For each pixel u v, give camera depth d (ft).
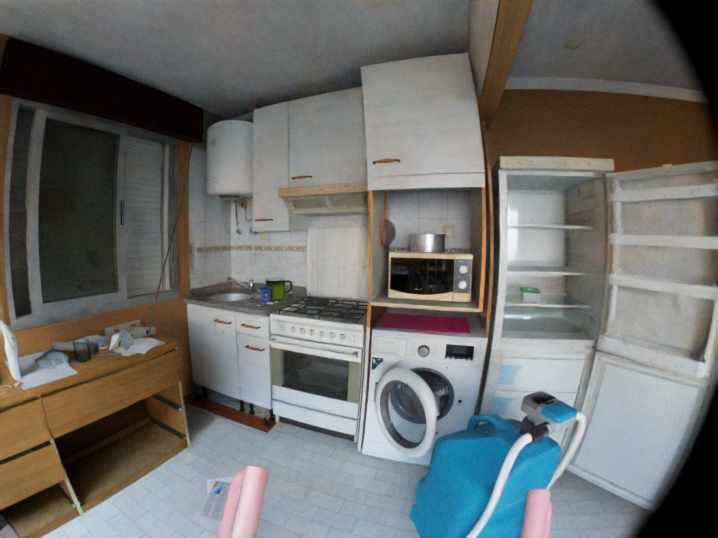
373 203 5.147
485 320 4.427
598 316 3.236
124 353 4.396
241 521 0.954
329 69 5.673
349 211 6.058
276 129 6.674
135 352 4.483
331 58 5.235
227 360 6.778
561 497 2.910
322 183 6.233
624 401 2.518
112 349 4.521
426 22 3.812
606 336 2.789
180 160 6.931
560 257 4.646
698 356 1.543
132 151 6.255
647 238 2.233
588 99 4.245
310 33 4.425
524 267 4.672
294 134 6.467
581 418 2.045
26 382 2.928
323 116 6.117
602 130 4.183
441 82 4.227
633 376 2.465
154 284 7.011
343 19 3.996
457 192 5.958
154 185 6.910
